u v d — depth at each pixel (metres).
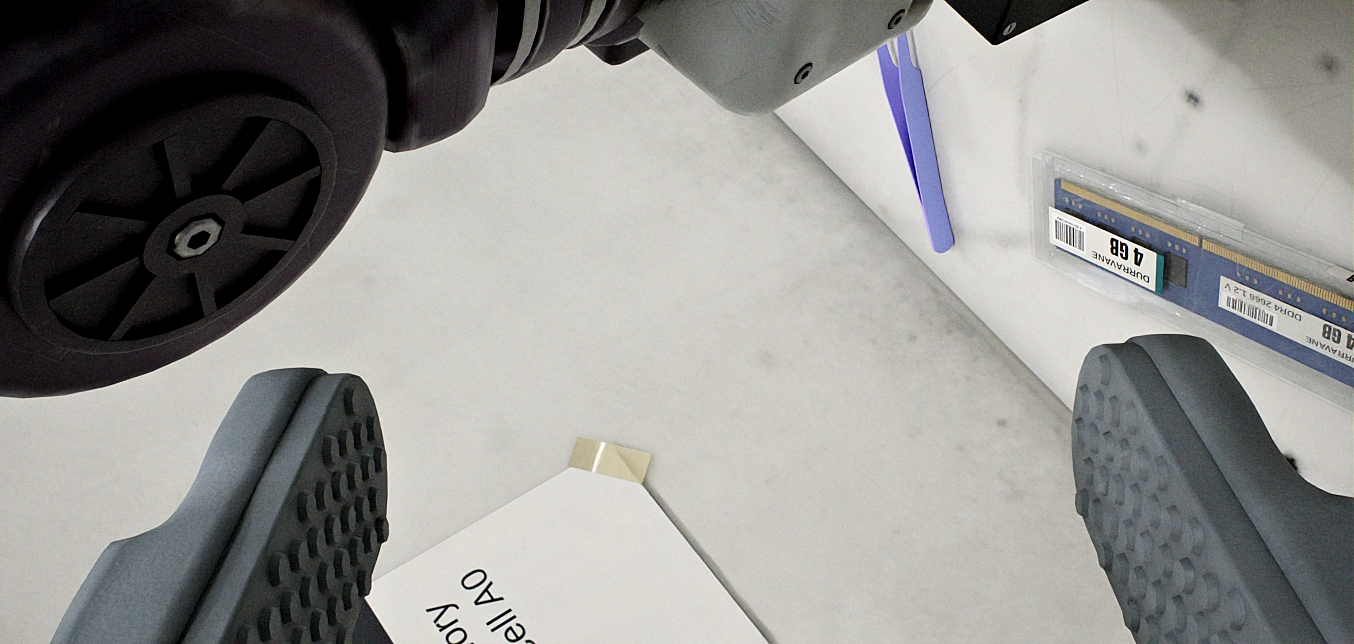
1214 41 0.357
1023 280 0.490
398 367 0.512
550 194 0.565
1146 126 0.395
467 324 0.525
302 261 0.180
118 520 0.470
